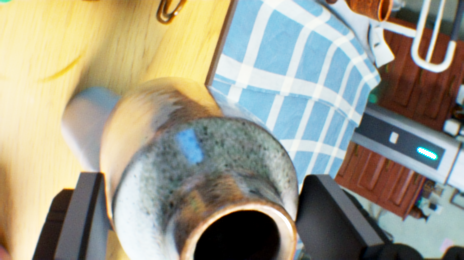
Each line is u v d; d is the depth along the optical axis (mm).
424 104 1985
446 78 1883
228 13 333
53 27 216
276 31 663
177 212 80
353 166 2314
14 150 225
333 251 84
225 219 148
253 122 100
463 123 1889
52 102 238
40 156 245
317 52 812
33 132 234
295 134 902
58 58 229
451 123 1419
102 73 263
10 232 241
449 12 2206
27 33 202
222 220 149
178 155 88
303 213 105
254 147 95
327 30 769
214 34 336
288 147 901
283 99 791
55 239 66
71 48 234
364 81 1116
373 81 1135
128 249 91
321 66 852
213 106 102
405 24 2061
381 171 2175
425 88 1980
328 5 795
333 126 1080
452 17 2192
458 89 1816
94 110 270
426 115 1981
